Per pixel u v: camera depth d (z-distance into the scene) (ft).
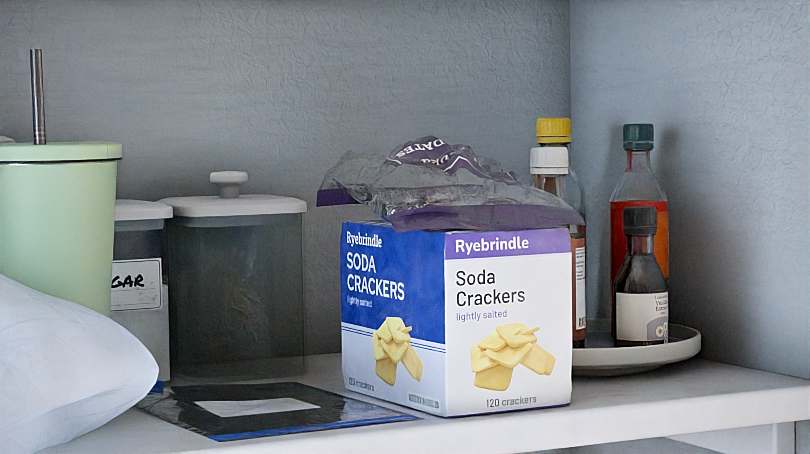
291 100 4.705
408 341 3.881
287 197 4.427
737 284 4.462
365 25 4.791
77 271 3.720
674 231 4.684
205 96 4.597
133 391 3.497
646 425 3.930
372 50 4.804
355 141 4.795
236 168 4.645
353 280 4.102
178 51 4.558
